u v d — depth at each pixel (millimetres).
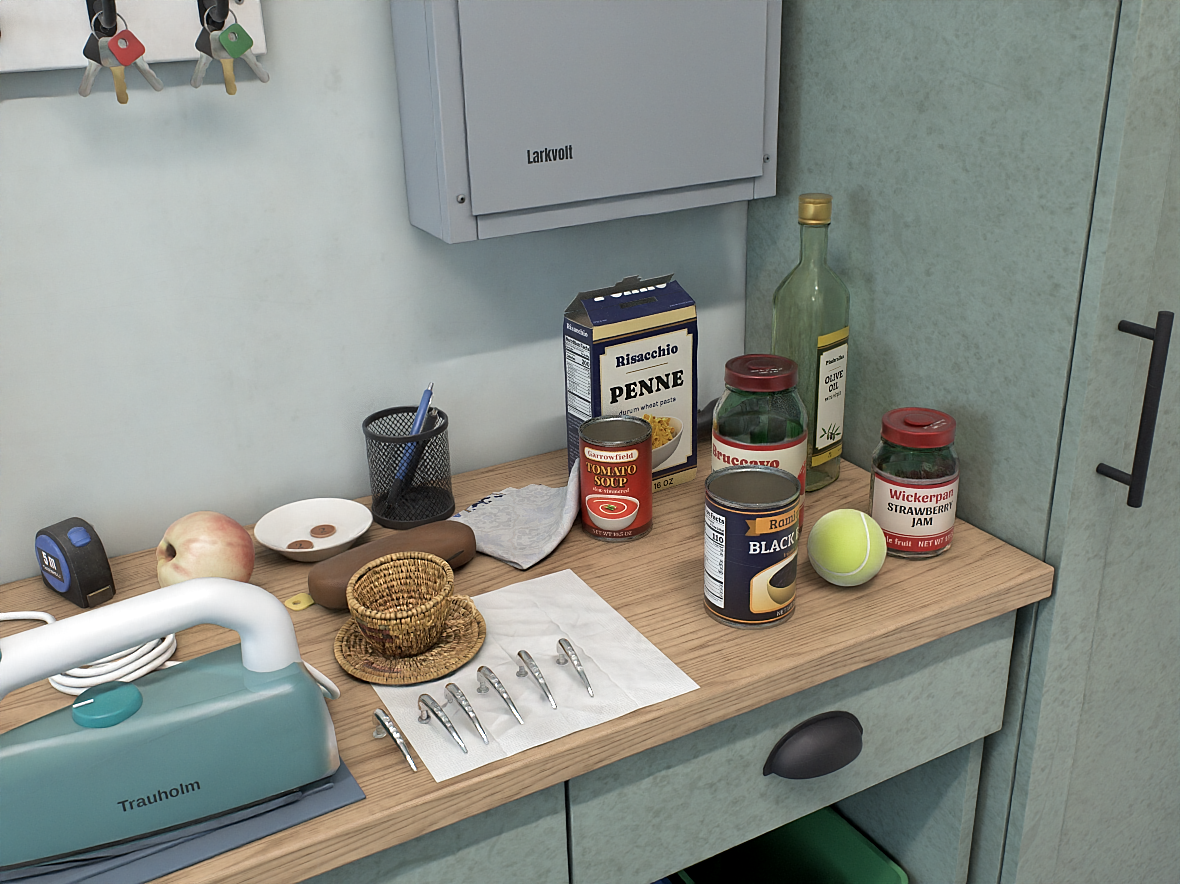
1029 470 1037
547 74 1035
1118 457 1020
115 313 1030
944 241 1068
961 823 1162
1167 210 955
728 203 1308
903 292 1129
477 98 1011
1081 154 921
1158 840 1306
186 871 717
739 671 896
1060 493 1015
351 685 894
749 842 1498
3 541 1048
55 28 919
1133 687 1173
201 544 968
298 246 1089
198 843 735
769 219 1289
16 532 1051
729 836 965
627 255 1266
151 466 1090
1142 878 1318
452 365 1208
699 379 1370
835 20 1132
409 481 1171
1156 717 1215
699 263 1316
